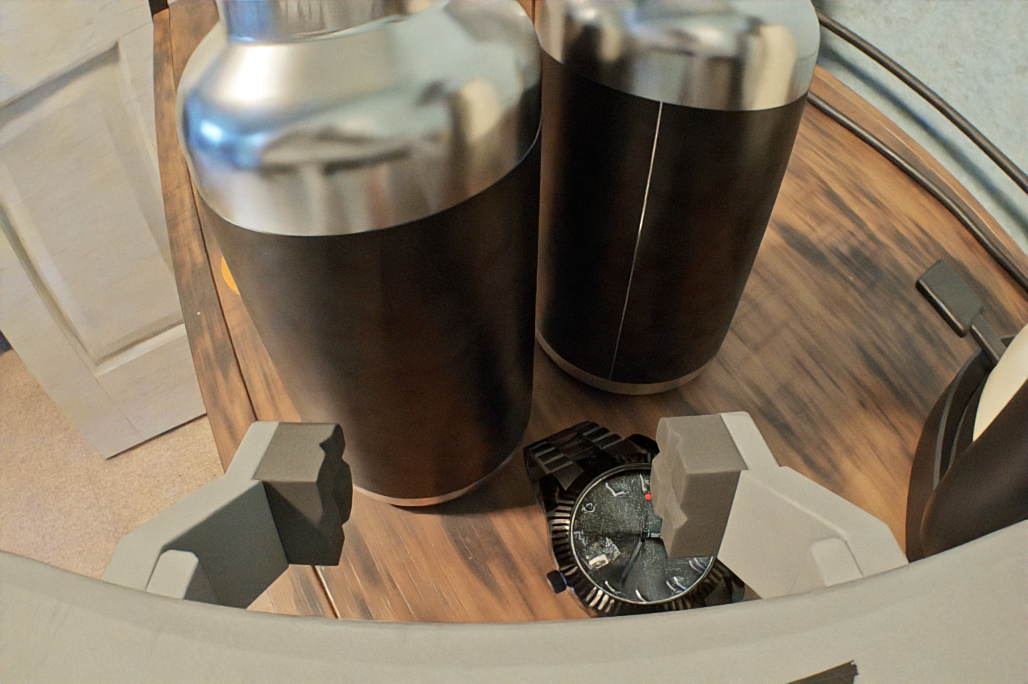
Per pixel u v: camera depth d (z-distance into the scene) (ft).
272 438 0.308
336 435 0.321
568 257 0.562
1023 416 0.239
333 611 0.555
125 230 2.691
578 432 0.533
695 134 0.413
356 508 0.620
